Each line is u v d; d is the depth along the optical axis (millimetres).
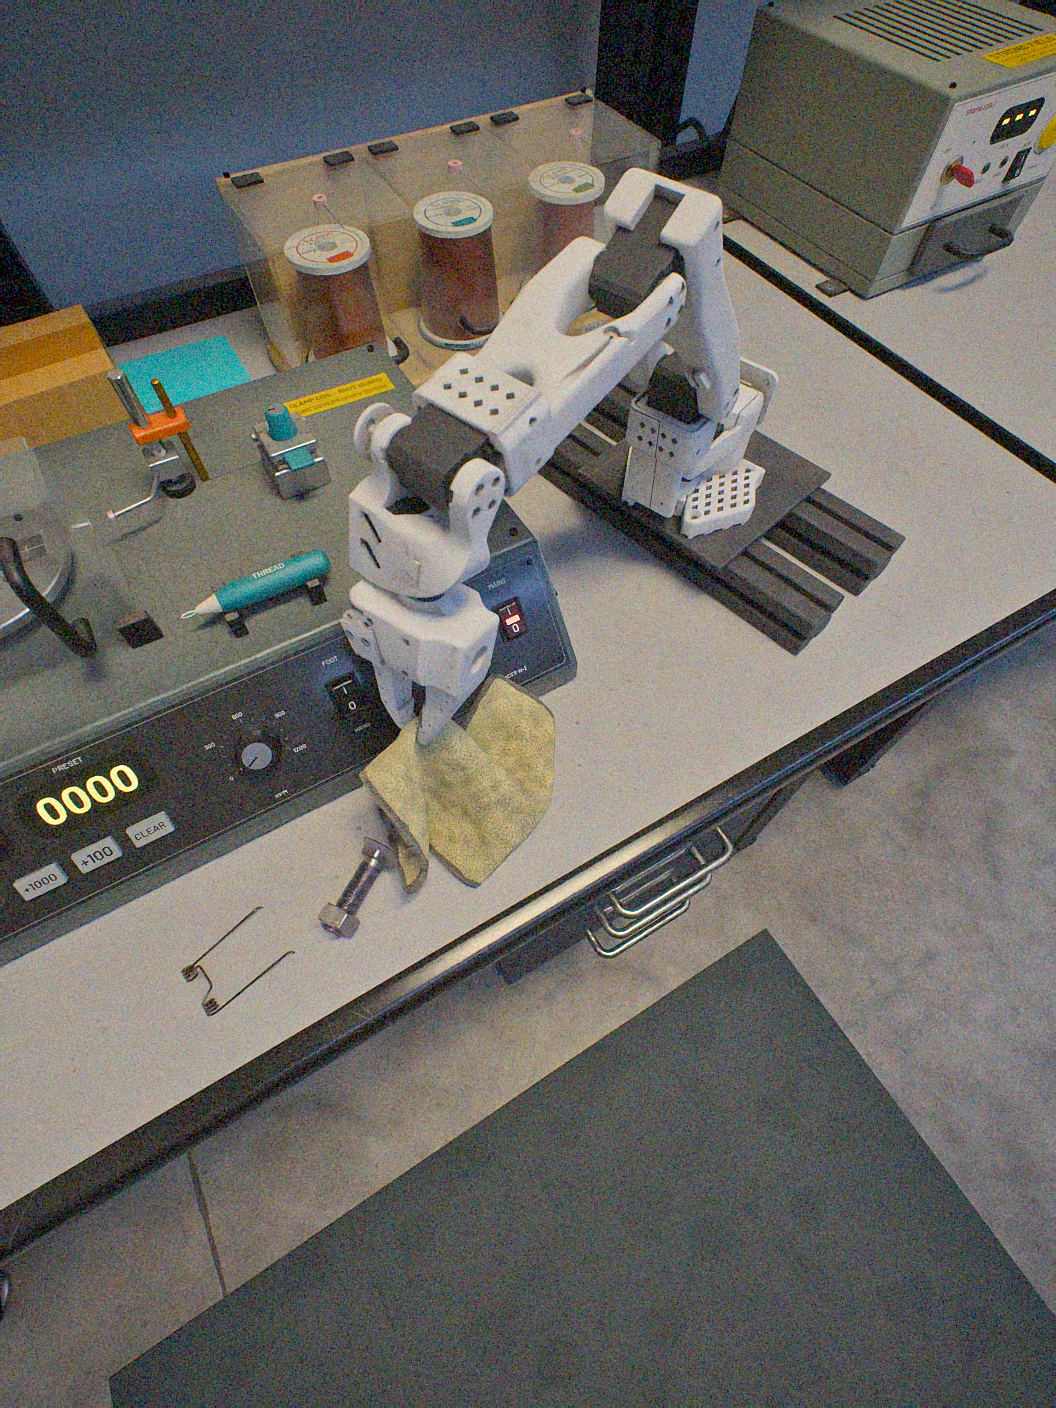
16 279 655
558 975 1128
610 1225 958
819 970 1134
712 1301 918
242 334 727
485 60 833
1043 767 1327
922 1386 878
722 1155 1000
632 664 510
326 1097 1039
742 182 828
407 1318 908
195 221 805
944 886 1207
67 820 379
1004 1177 992
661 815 449
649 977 1127
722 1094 1039
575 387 279
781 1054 1067
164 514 458
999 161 699
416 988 395
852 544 519
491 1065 1061
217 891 422
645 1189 979
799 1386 877
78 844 385
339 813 449
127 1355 894
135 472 478
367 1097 1039
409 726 376
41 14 635
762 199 814
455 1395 871
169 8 671
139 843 394
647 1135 1012
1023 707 1396
